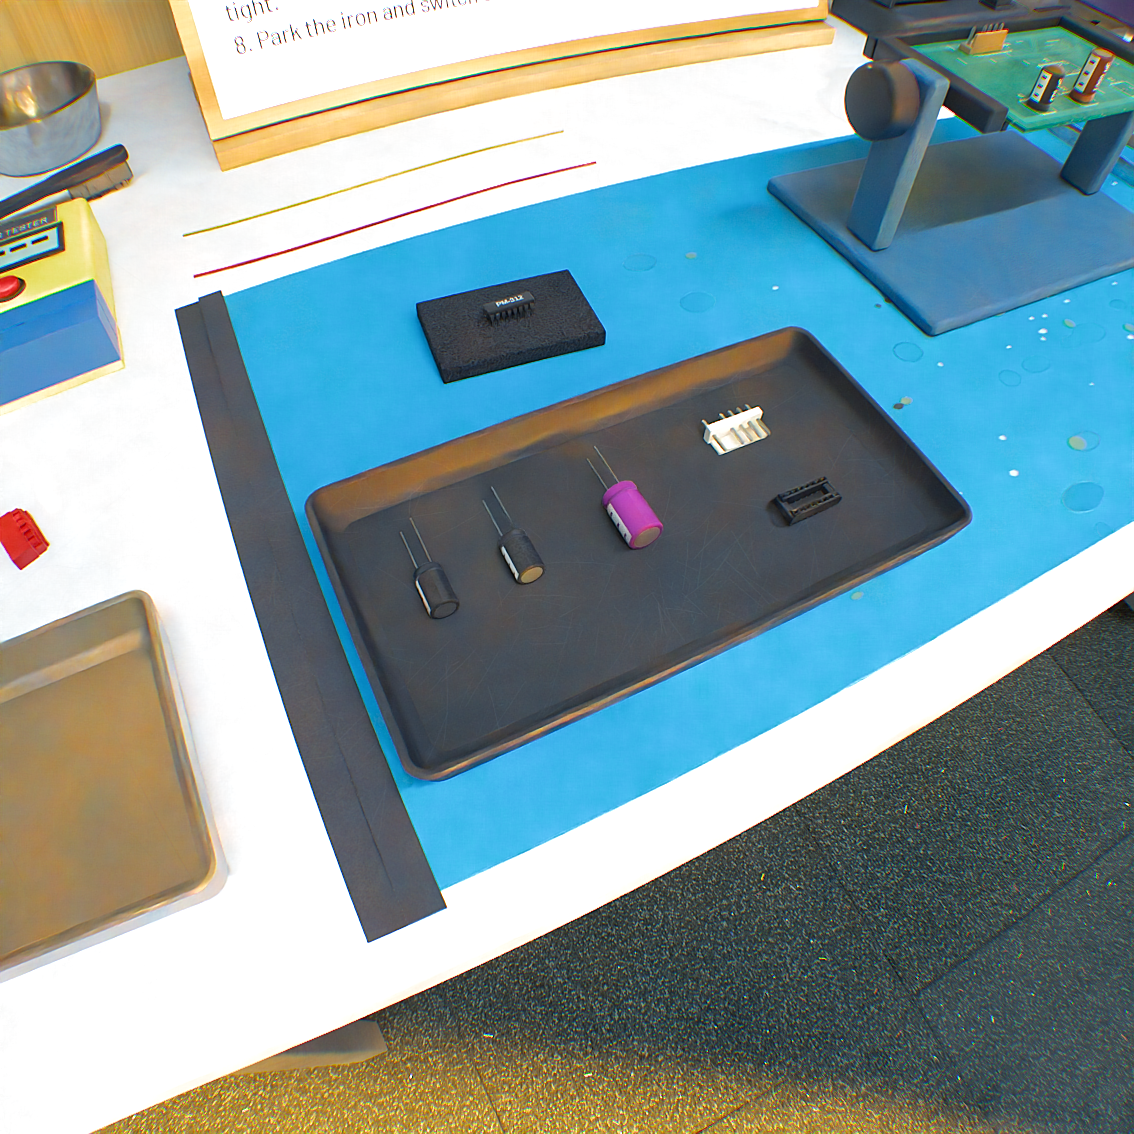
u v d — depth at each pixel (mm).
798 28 505
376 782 224
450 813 219
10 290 303
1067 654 1114
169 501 281
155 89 476
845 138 433
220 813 219
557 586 256
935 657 249
